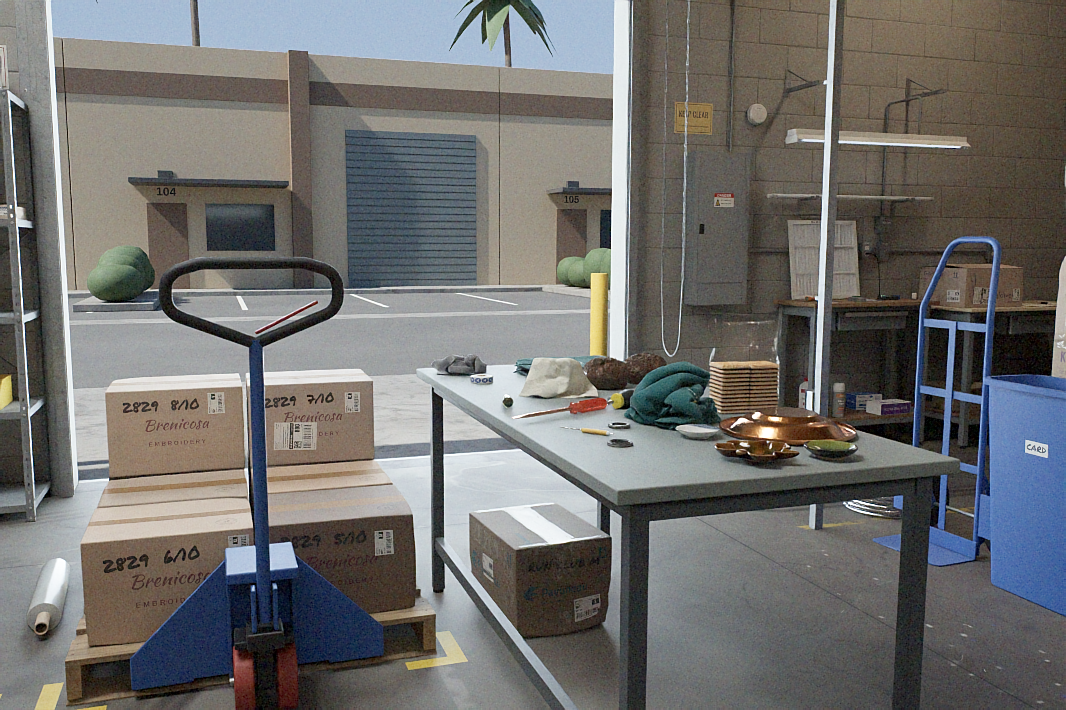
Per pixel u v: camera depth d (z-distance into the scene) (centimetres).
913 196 598.3
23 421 403.7
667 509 169.0
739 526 404.5
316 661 263.1
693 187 537.8
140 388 322.2
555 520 312.7
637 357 287.1
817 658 274.9
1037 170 628.5
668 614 307.6
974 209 615.2
